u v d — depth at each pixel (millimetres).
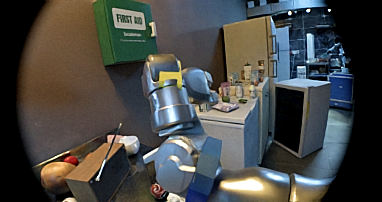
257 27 1908
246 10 3579
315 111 1467
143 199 425
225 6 2359
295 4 2991
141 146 740
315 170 1351
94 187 376
